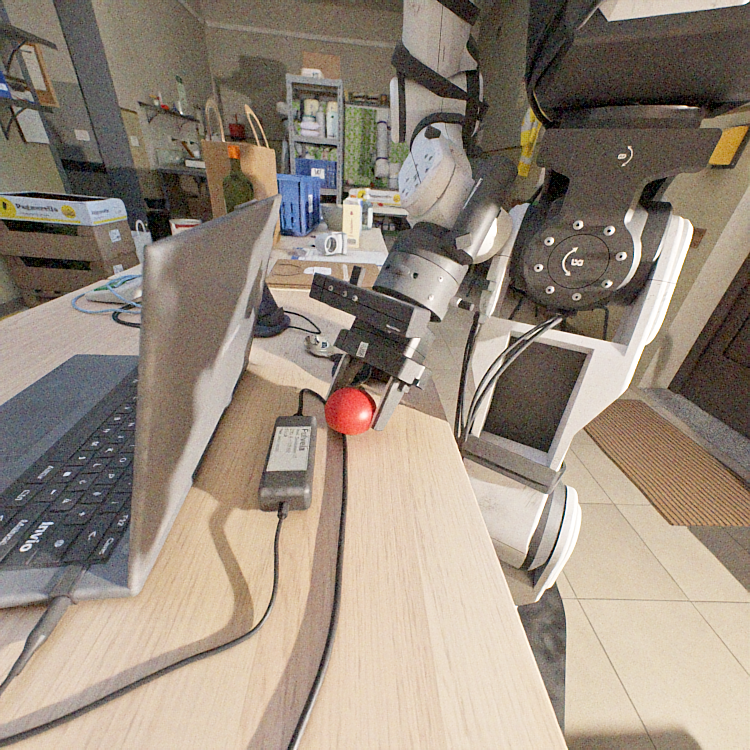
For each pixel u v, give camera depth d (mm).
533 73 324
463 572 265
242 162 1031
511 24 4182
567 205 343
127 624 223
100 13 3194
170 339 164
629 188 316
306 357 547
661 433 1716
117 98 3410
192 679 202
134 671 204
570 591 1023
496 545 448
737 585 1083
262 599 240
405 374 351
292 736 182
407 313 290
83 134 3541
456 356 2315
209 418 321
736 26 246
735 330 1793
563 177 496
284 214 1448
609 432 1692
